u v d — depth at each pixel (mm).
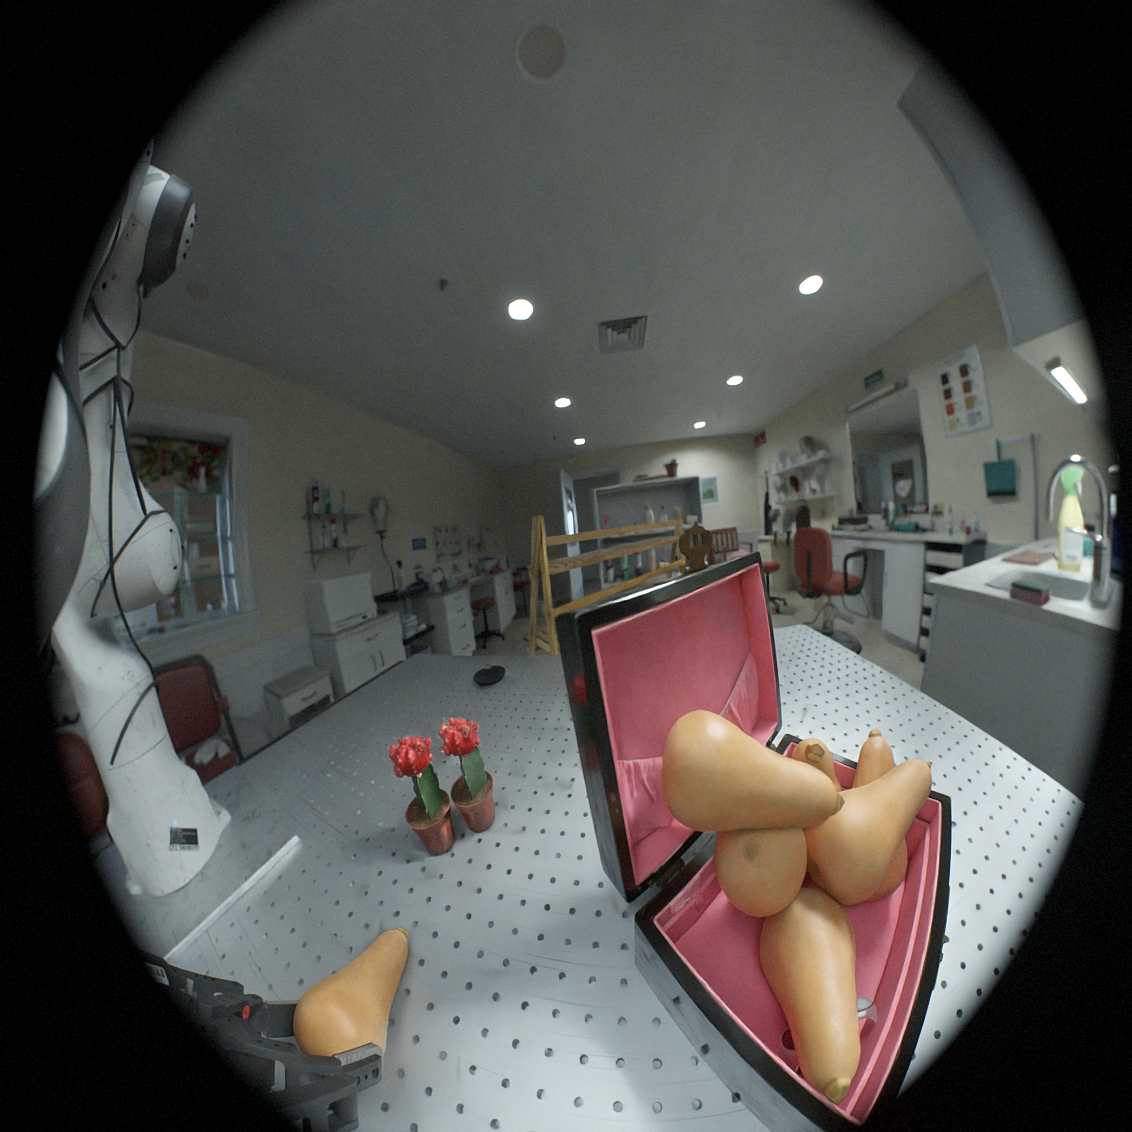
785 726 309
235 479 898
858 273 853
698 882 127
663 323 1663
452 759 357
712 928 121
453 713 480
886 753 118
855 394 1853
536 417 3082
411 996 80
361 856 183
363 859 181
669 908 114
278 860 133
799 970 53
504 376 2128
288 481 1292
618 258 1127
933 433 1052
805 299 1216
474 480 4158
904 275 677
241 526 947
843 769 156
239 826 134
